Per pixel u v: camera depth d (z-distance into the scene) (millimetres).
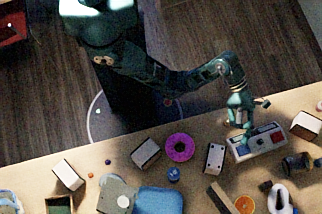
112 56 1097
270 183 1241
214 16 2607
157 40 2548
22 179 1355
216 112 1435
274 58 2504
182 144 1397
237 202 1322
